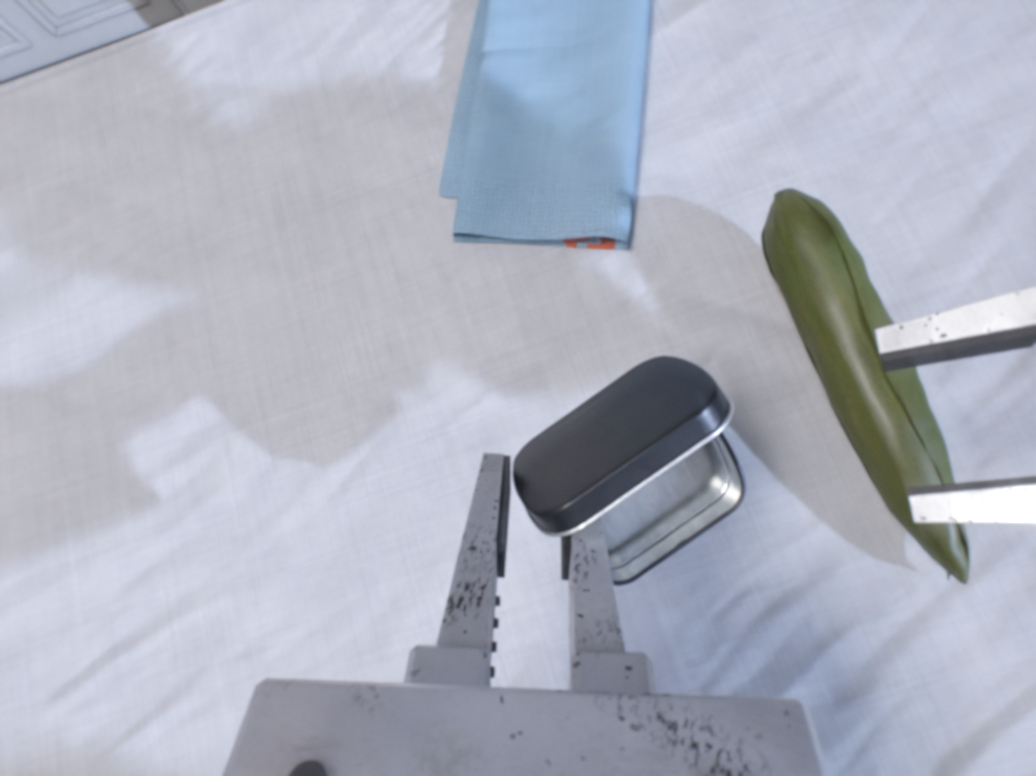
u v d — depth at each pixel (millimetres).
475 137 343
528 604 296
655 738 109
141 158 389
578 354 321
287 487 325
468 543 166
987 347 157
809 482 292
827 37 345
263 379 342
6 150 405
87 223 383
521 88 352
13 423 356
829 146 330
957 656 267
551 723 111
